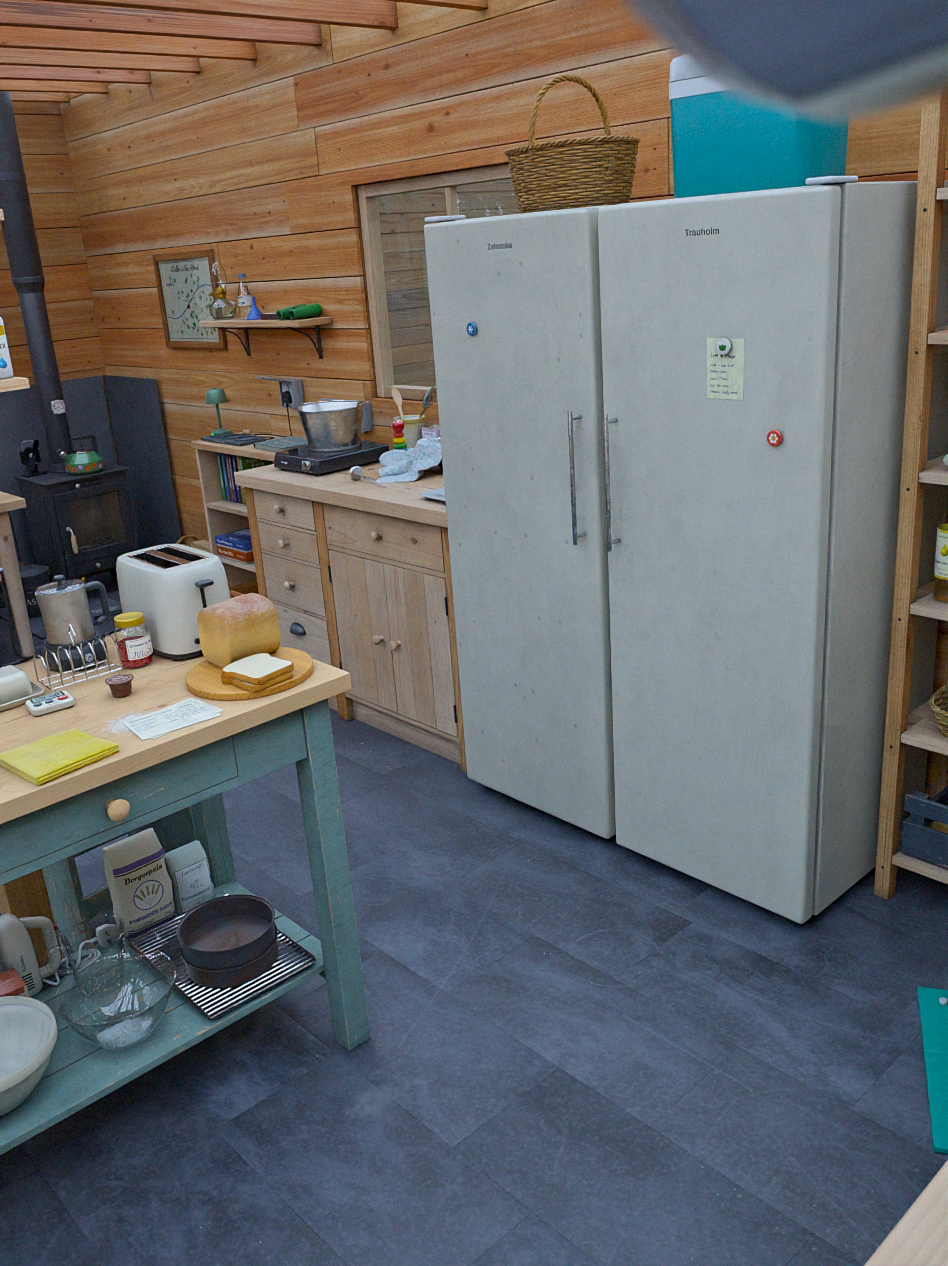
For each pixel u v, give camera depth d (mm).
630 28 3023
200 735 1919
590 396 2656
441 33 3544
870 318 2266
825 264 2119
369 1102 2234
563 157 2677
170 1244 1935
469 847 3161
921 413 2354
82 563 5648
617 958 2626
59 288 5816
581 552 2825
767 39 147
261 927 2383
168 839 2963
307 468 3942
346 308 4316
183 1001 2270
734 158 2365
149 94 4952
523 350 2777
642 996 2488
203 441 4916
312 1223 1959
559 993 2519
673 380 2460
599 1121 2142
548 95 3298
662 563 2634
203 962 2251
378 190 4025
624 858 3047
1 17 3242
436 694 3609
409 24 3639
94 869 3187
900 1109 2113
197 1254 1912
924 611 2479
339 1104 2234
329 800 2197
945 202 2268
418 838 3230
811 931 2670
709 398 2403
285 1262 1885
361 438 4483
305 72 4119
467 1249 1885
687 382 2434
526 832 3219
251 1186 2048
